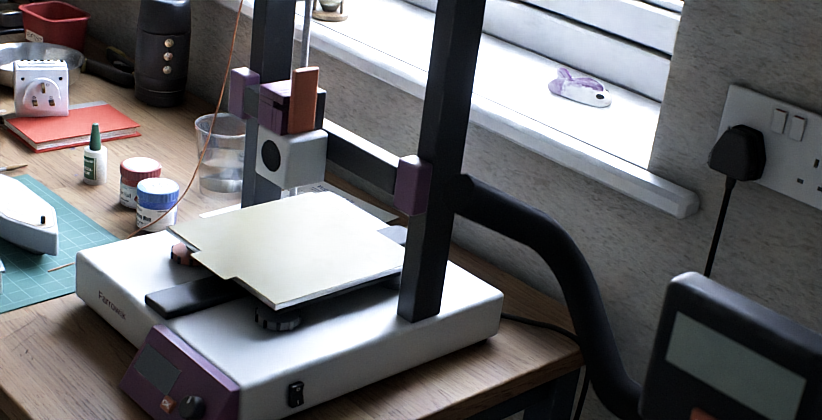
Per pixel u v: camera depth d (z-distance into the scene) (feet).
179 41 5.717
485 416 4.057
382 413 3.659
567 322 4.340
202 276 3.907
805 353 2.178
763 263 3.859
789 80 3.654
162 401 3.442
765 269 3.859
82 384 3.604
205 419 3.341
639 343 4.318
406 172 3.533
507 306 4.396
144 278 3.847
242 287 3.780
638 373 4.351
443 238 3.724
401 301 3.799
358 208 4.551
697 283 2.365
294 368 3.477
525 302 4.442
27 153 5.136
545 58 5.233
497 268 4.674
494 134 4.644
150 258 3.977
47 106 5.361
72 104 5.735
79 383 3.607
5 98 5.699
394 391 3.780
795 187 3.683
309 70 3.618
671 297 2.374
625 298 4.323
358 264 3.881
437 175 3.582
